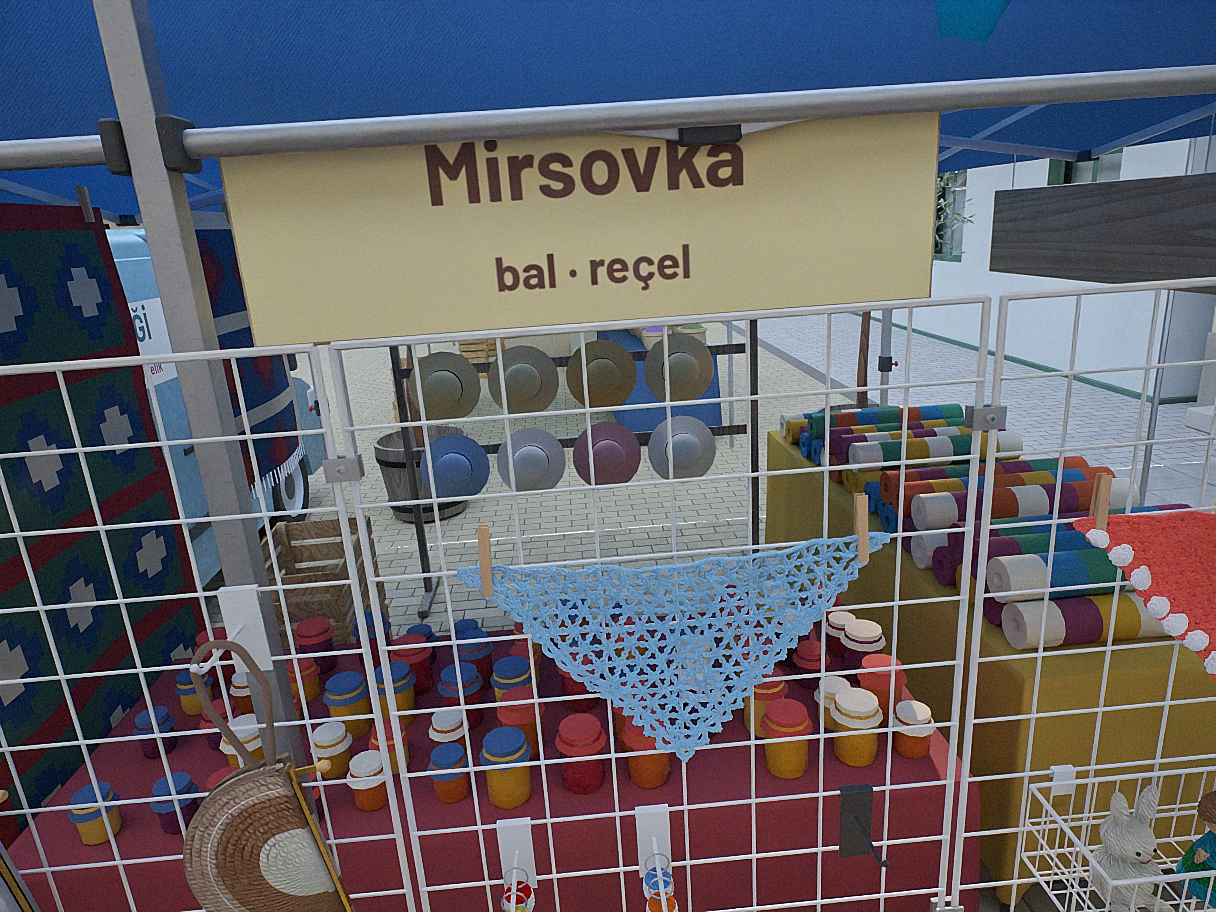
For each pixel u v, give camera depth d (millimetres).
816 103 705
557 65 884
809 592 772
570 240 993
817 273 1023
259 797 729
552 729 1672
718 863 1449
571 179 972
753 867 876
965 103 716
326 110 886
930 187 1000
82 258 1998
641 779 1471
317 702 1830
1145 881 732
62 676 755
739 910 888
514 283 1004
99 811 1417
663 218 992
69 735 1780
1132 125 2232
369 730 1708
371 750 1500
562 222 986
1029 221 2736
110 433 2067
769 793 1445
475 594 4008
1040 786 855
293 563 2903
